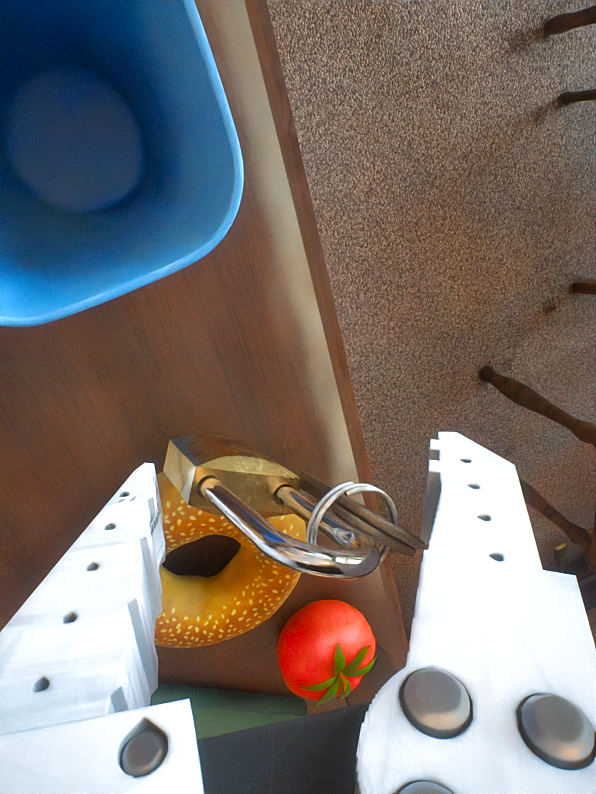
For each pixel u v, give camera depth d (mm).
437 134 951
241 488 104
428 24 861
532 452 1432
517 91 963
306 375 232
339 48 835
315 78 843
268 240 200
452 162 985
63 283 108
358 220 975
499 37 908
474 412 1291
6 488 210
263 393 229
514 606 52
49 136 160
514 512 82
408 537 90
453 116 946
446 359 1189
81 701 53
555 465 1491
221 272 200
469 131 968
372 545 80
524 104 979
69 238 144
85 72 155
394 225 1003
